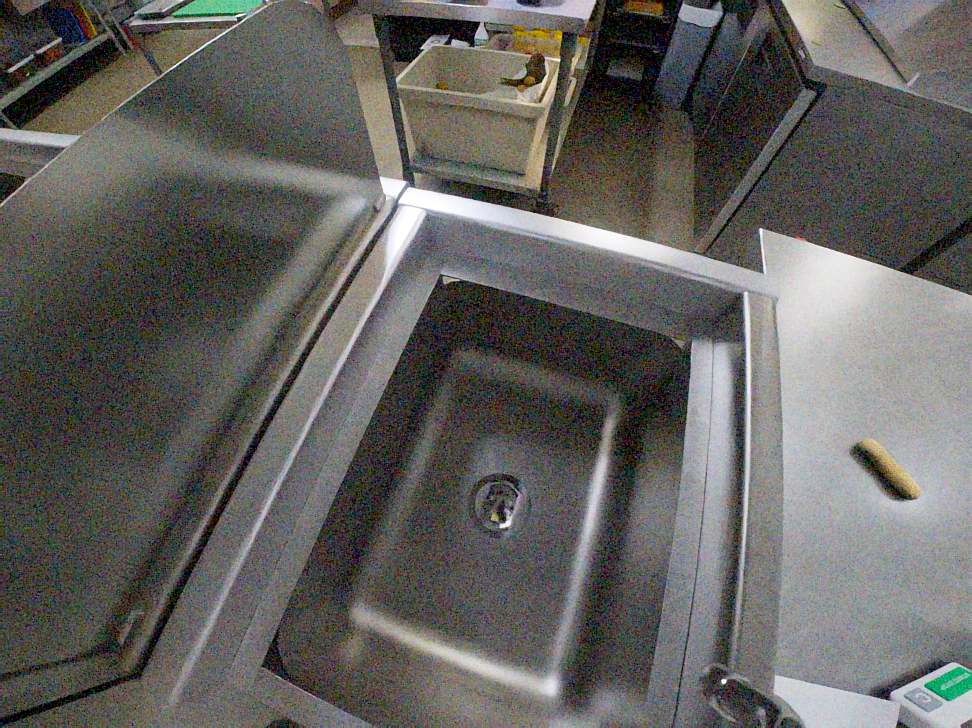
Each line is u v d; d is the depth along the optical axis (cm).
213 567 31.4
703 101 183.5
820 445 37.9
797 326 45.3
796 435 38.6
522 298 54.6
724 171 133.8
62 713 20.0
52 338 18.9
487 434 69.3
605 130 218.2
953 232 102.6
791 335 44.7
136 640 28.3
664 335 50.5
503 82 145.1
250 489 34.8
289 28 28.0
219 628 30.4
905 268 119.9
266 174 31.6
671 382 52.6
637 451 58.7
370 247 51.0
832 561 32.3
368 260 48.0
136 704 24.4
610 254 48.0
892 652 28.0
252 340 36.3
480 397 72.7
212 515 34.4
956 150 81.6
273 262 36.1
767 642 27.3
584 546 59.3
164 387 27.6
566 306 52.8
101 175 19.1
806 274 49.4
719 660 28.2
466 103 136.1
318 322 44.5
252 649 34.1
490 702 44.7
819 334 44.6
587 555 58.2
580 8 97.4
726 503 35.6
